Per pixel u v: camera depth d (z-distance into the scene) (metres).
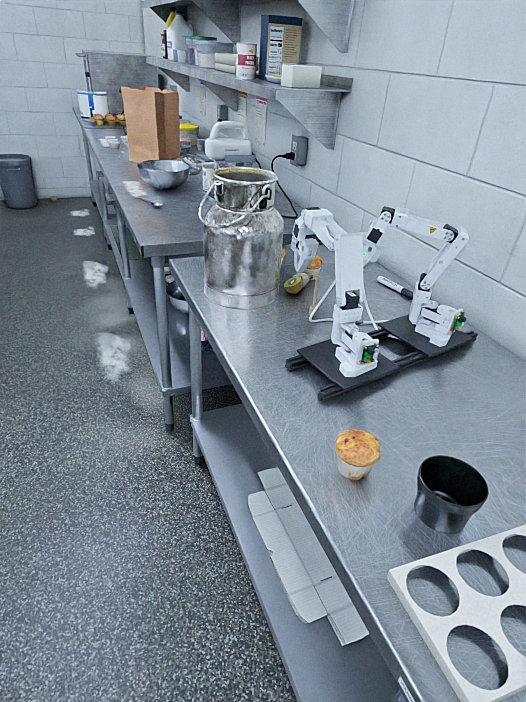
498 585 0.611
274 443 0.807
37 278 3.288
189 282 1.328
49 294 3.097
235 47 2.420
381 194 1.493
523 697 0.506
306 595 1.225
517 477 0.771
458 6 1.115
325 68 1.677
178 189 2.124
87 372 2.402
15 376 2.341
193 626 1.388
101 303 3.034
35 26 4.135
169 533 1.642
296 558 1.312
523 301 1.075
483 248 1.155
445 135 1.211
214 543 1.619
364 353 0.903
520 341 1.099
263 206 1.108
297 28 1.713
